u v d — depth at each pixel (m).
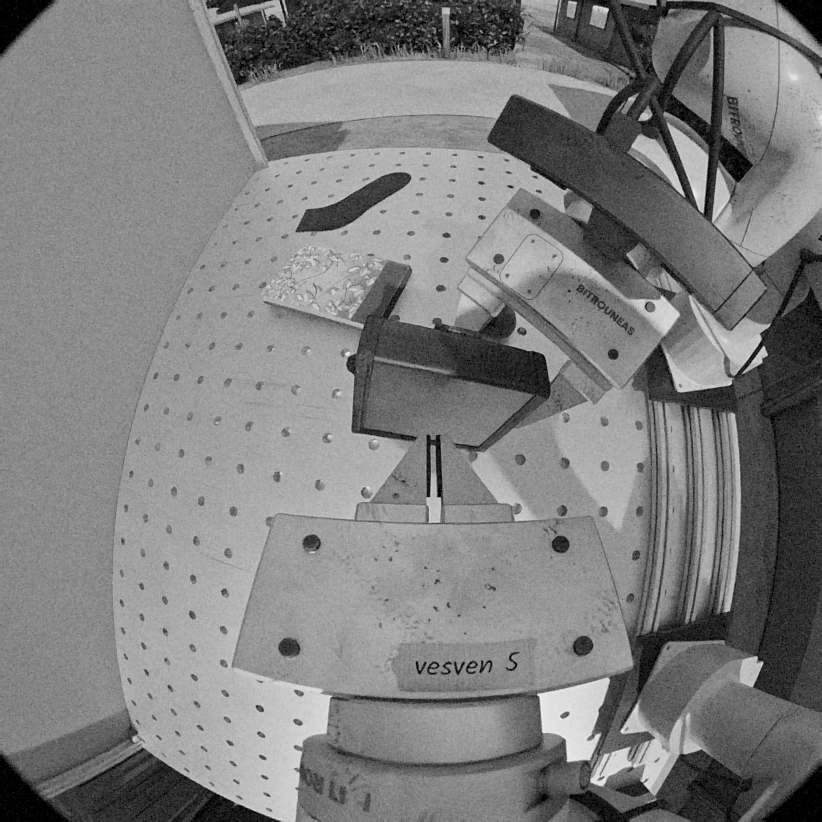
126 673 0.229
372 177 0.469
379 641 0.070
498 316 0.318
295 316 0.382
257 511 0.310
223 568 0.290
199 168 0.365
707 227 0.067
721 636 0.197
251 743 0.211
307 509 0.309
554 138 0.083
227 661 0.253
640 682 0.200
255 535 0.302
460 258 0.397
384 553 0.092
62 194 0.149
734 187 0.087
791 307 0.144
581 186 0.088
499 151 1.786
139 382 0.361
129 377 0.339
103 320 0.276
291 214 0.450
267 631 0.069
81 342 0.245
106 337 0.287
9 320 0.131
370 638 0.070
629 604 0.255
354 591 0.081
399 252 0.405
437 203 0.436
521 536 0.095
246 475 0.323
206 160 0.372
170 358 0.379
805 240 0.093
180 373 0.369
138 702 0.212
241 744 0.209
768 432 1.076
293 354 0.365
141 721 0.197
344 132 1.989
